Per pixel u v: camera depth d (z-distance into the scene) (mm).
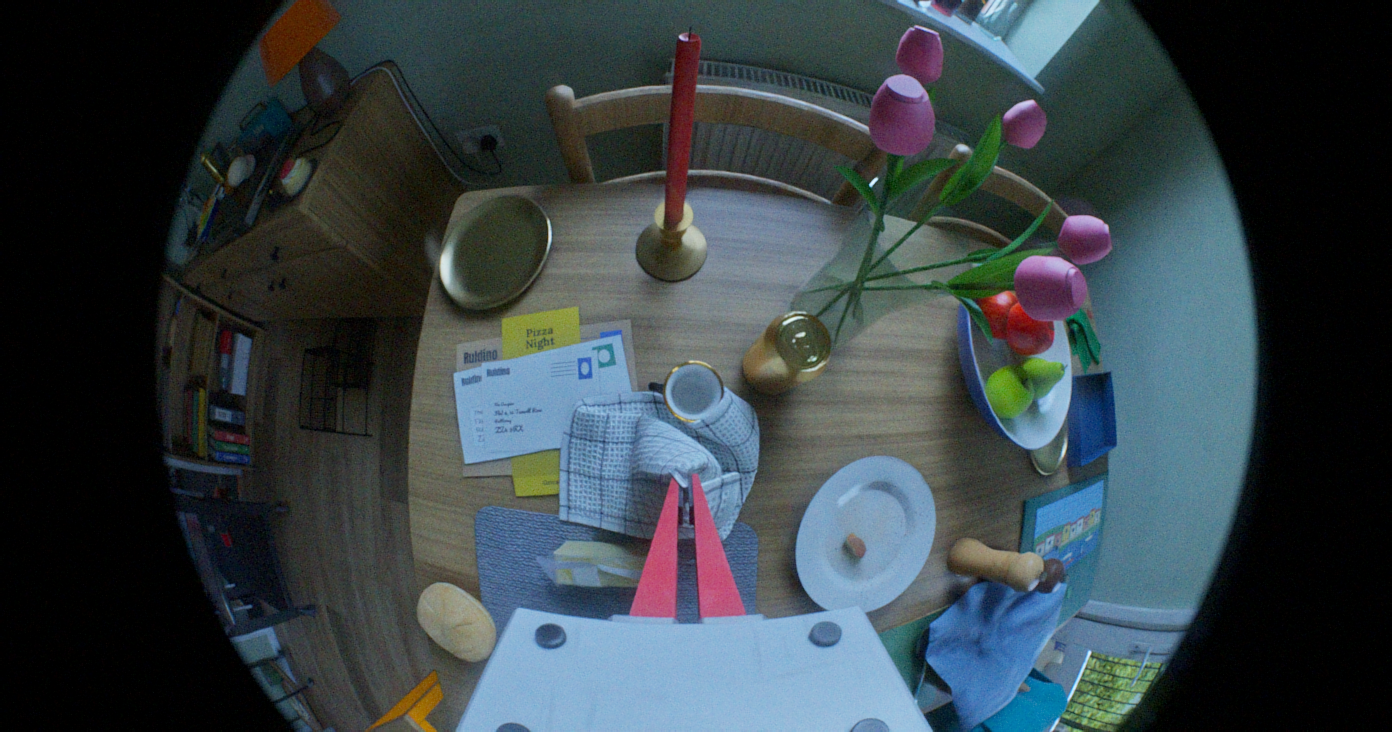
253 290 549
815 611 378
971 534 419
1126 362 573
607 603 354
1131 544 420
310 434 926
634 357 423
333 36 254
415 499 349
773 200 492
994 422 364
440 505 354
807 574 372
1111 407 487
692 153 854
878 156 439
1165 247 371
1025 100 535
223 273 346
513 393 392
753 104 417
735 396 399
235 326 752
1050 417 400
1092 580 412
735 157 860
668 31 570
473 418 380
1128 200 484
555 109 361
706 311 444
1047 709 238
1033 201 494
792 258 474
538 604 342
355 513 905
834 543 393
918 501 406
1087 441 486
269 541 593
